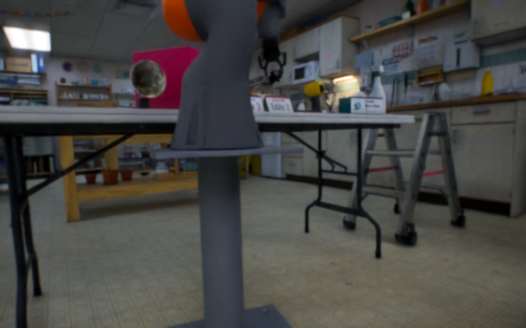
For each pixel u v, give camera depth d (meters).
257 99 1.212
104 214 2.827
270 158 4.882
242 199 3.368
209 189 0.798
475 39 2.696
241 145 0.720
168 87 1.319
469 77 3.048
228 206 0.807
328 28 4.093
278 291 1.343
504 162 2.368
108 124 0.904
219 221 0.803
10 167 0.918
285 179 4.843
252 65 6.301
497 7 2.548
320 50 4.244
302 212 2.728
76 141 6.486
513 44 2.740
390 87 3.771
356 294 1.299
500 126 2.372
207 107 0.700
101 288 1.405
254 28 0.775
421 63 3.431
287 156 4.603
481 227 2.159
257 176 5.299
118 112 0.867
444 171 2.102
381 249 1.800
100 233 2.246
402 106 2.999
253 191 3.846
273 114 1.141
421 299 1.245
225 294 0.825
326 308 1.200
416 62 3.478
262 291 1.347
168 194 3.782
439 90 2.899
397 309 1.179
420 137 1.909
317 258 1.696
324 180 4.119
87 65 6.470
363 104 1.481
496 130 2.396
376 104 1.517
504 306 1.179
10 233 2.296
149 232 2.246
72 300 1.303
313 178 4.293
